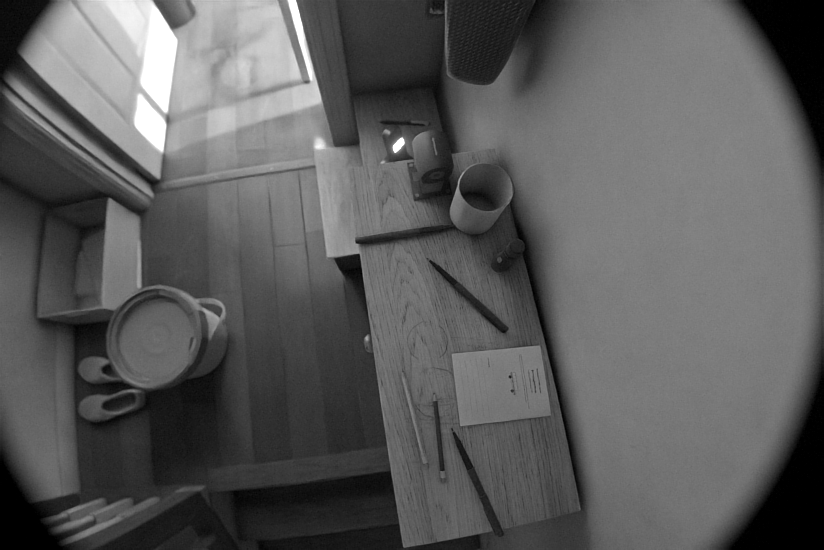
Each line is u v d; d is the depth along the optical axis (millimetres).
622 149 358
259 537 1351
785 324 210
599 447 484
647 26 287
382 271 621
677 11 250
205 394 1308
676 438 330
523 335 593
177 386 1314
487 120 738
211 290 1407
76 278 1388
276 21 1759
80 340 1353
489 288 614
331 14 800
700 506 296
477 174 593
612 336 427
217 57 1702
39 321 1207
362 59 964
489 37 480
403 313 603
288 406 1299
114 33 1223
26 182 1150
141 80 1409
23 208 1189
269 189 1516
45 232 1260
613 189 385
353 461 1252
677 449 330
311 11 790
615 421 439
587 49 379
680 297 310
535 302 645
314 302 1396
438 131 578
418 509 528
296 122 1599
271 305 1393
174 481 1227
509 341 591
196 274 1423
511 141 637
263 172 1532
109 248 1264
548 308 595
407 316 602
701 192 270
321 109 1617
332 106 1112
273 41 1724
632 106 331
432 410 564
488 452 548
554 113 478
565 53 422
